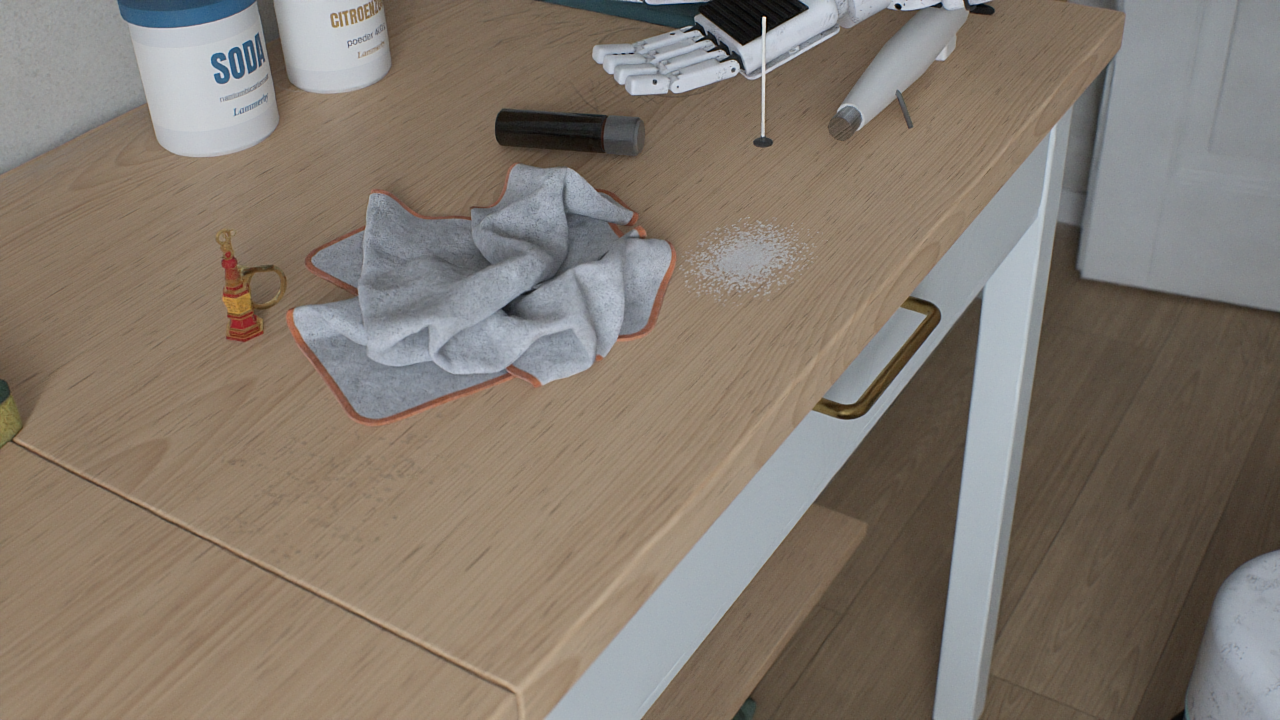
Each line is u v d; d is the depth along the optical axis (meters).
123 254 0.948
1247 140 2.265
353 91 1.153
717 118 1.079
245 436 0.774
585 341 0.797
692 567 0.821
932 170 0.993
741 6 1.038
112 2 1.126
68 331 0.871
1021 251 1.321
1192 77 2.247
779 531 0.929
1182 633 1.817
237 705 0.614
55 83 1.102
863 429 1.030
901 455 2.145
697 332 0.838
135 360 0.841
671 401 0.782
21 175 1.055
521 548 0.689
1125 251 2.451
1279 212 2.303
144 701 0.618
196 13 0.998
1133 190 2.385
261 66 1.061
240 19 1.027
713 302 0.864
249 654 0.639
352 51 1.134
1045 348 2.359
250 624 0.654
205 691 0.621
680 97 1.113
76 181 1.042
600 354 0.815
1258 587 1.359
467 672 0.624
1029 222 1.271
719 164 1.015
